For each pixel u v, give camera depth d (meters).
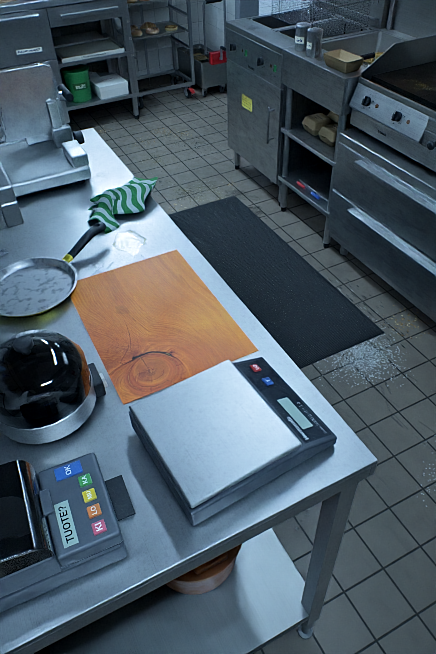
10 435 0.922
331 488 0.884
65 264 1.307
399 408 2.101
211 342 1.118
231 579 1.449
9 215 0.365
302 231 3.026
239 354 1.091
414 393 2.153
